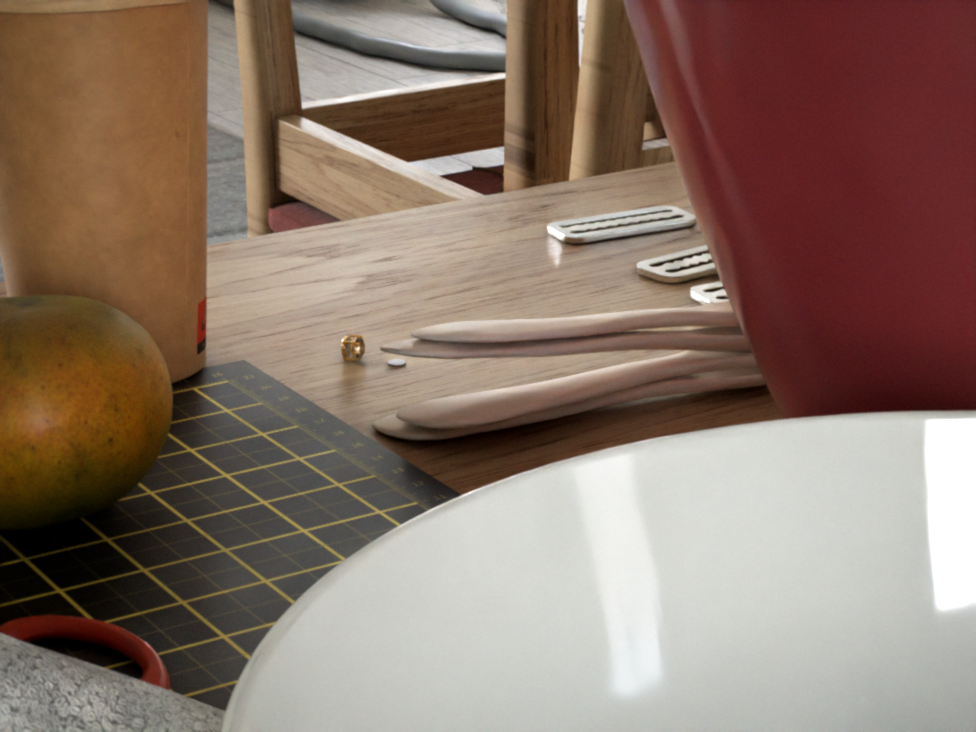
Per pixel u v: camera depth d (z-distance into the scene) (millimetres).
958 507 464
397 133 2065
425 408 794
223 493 751
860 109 526
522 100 1644
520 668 431
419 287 949
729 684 454
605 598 444
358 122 2041
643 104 1581
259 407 820
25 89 795
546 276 960
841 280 554
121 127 800
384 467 770
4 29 790
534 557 435
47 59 789
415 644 412
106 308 723
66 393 689
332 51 4791
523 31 1629
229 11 5160
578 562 441
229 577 694
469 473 771
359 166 1875
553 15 1622
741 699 454
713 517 455
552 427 808
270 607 675
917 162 524
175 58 805
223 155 4046
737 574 457
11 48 792
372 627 402
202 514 736
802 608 460
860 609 462
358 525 727
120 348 705
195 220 832
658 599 450
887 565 463
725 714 453
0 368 689
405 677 408
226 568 699
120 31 789
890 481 463
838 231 547
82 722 371
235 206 3762
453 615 420
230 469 769
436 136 2086
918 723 461
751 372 847
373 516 733
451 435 793
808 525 461
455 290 945
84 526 728
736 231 581
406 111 2063
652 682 447
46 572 698
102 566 701
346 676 393
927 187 526
